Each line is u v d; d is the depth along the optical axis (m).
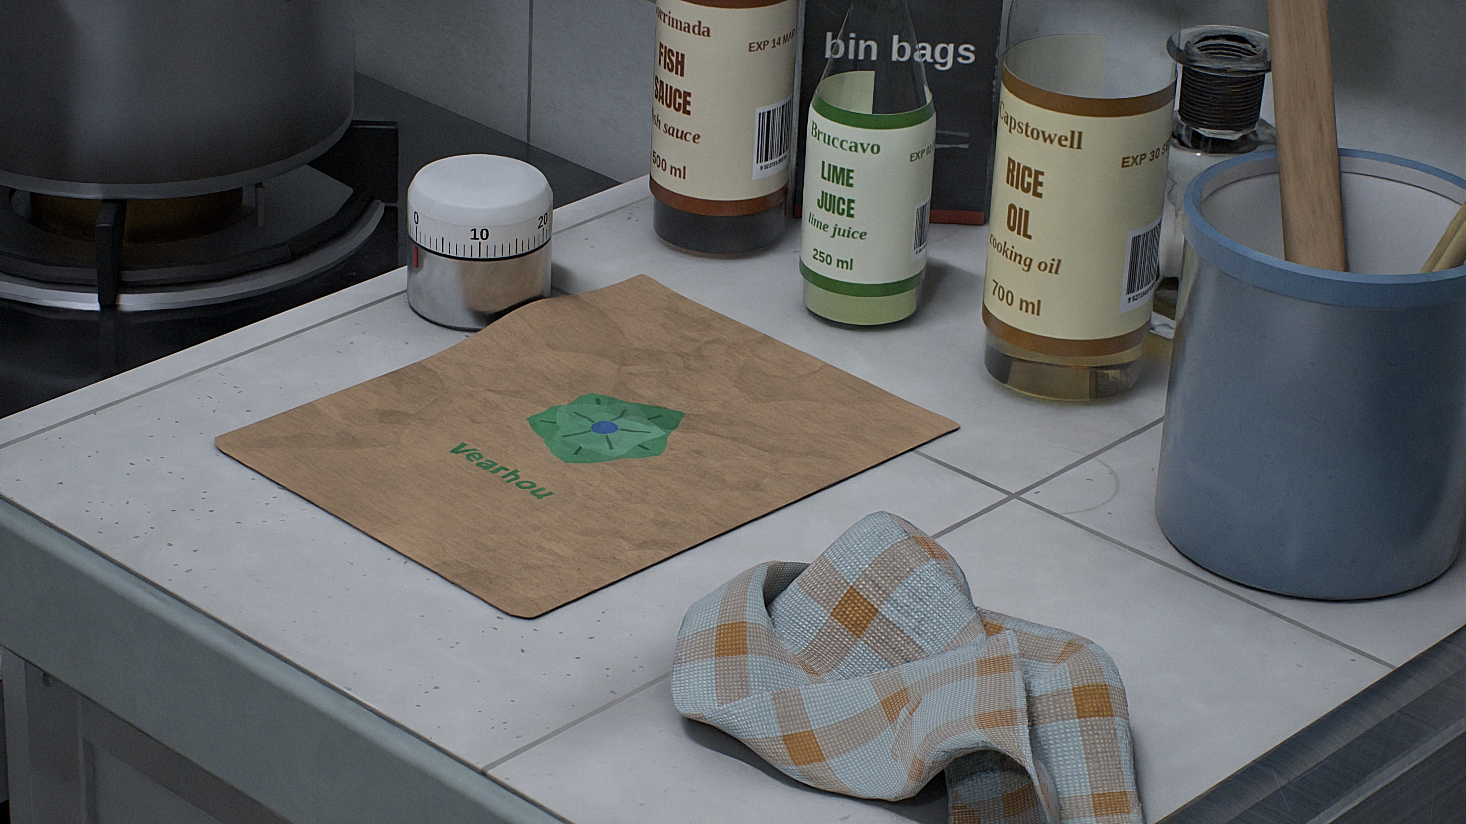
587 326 1.526
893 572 1.254
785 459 1.429
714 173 1.576
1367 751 1.251
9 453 1.407
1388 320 1.294
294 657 1.279
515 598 1.319
